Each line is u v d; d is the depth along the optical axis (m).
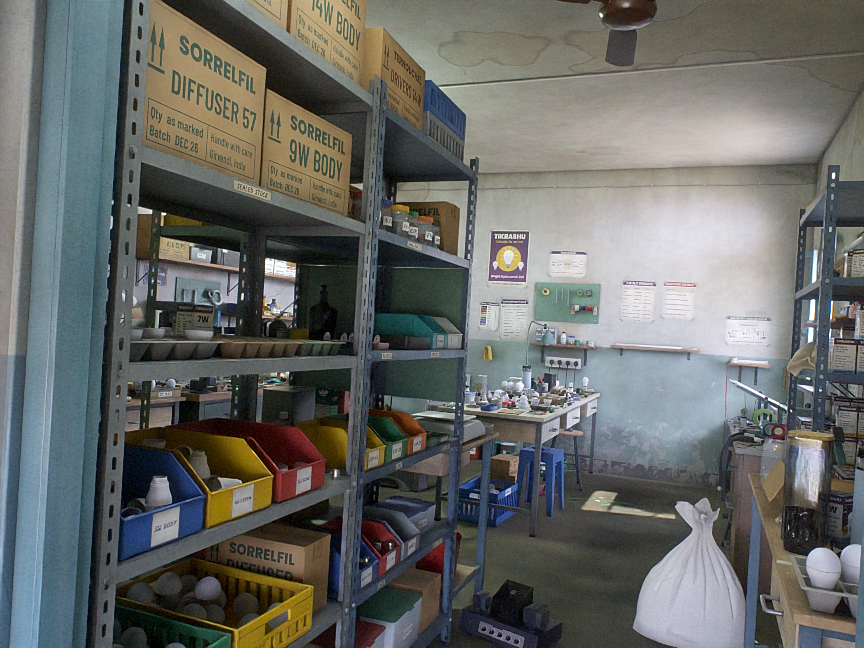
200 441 1.671
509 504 4.715
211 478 1.631
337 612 1.902
